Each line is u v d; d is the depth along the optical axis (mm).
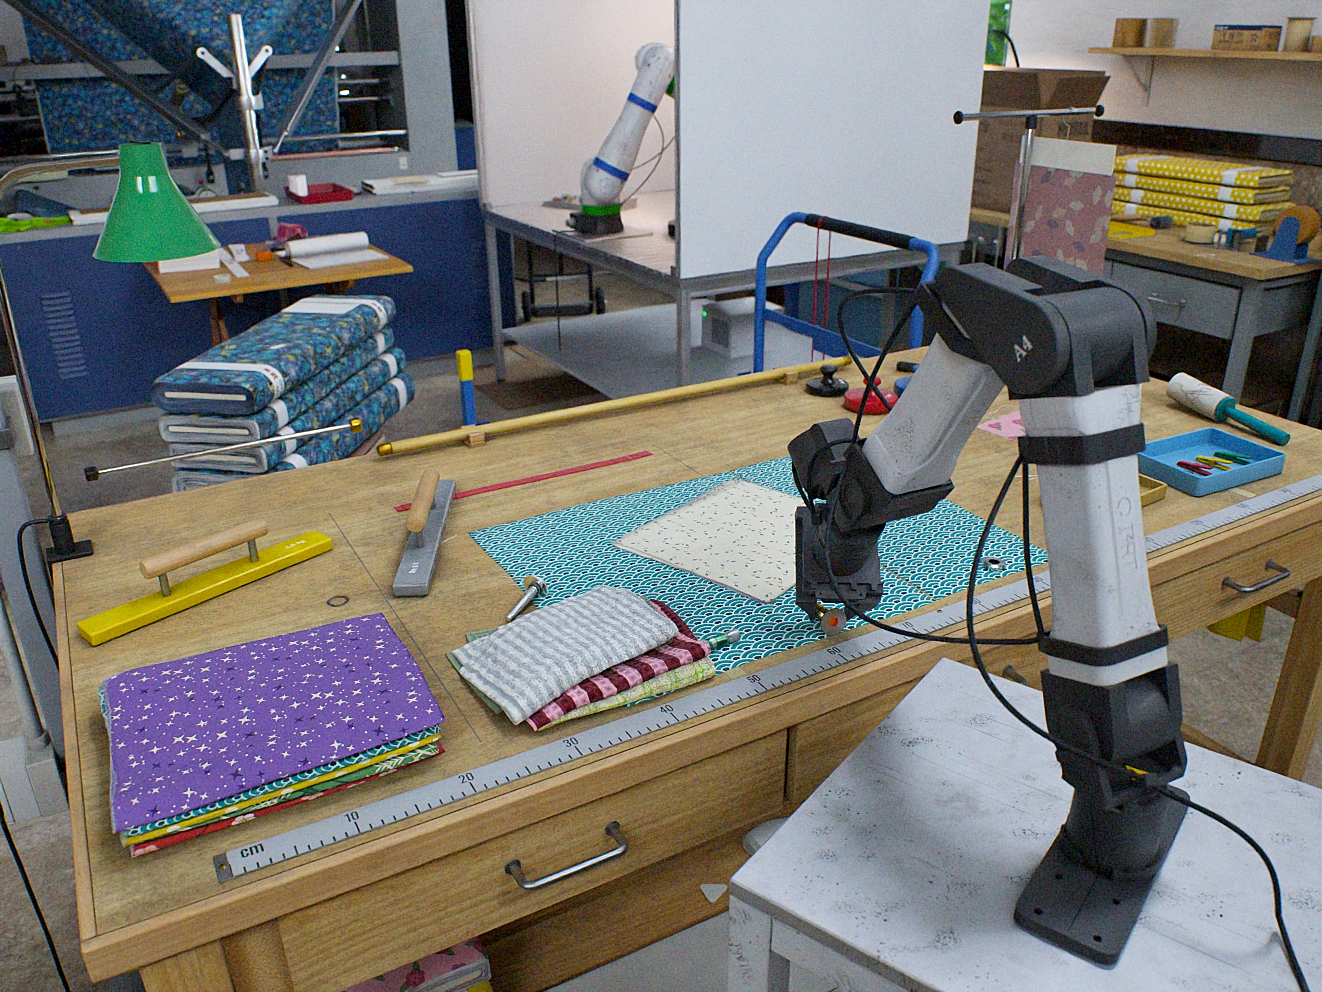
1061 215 1902
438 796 883
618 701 991
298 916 838
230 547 1208
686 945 1409
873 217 3257
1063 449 682
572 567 1260
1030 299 666
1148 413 1741
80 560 1288
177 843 833
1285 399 3288
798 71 2937
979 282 703
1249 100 3363
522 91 4143
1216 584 1387
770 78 2900
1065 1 3885
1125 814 702
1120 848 713
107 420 4050
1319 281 2890
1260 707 2314
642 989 1344
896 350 4195
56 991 1643
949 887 733
